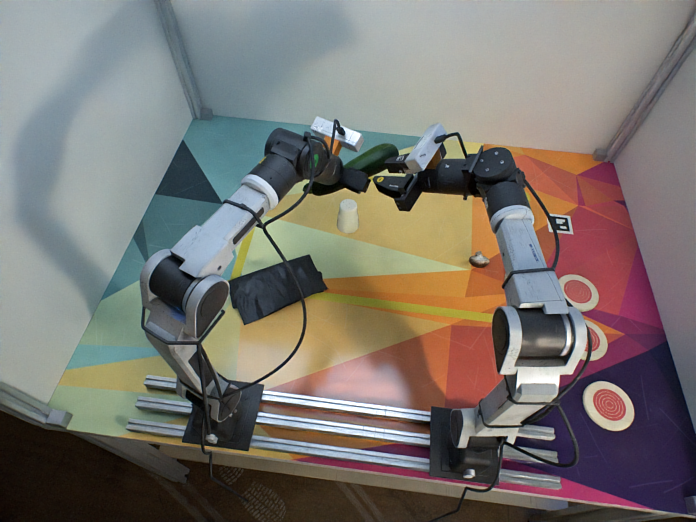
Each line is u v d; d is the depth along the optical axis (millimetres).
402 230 1169
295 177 632
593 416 900
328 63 1214
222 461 1392
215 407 718
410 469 840
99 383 917
